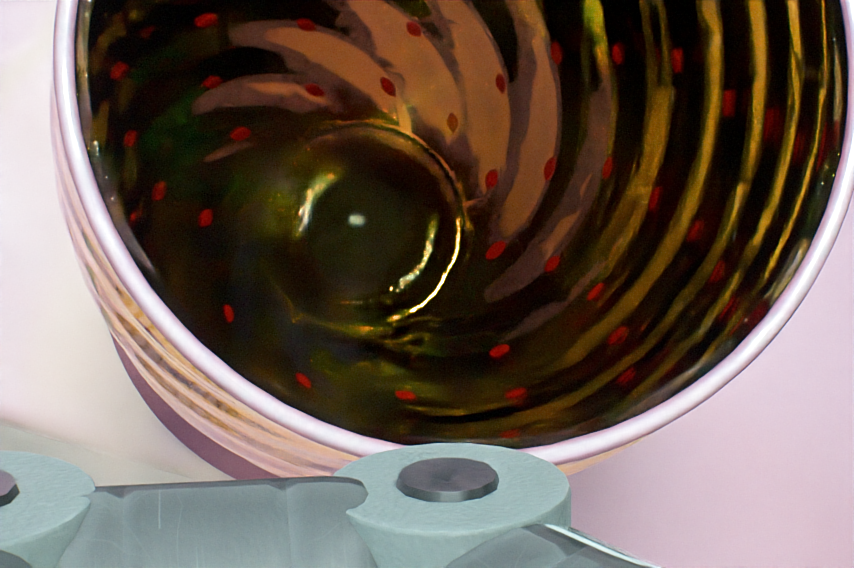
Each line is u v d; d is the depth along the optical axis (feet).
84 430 1.033
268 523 0.341
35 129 1.049
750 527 1.073
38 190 1.046
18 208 1.044
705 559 1.068
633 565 0.324
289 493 0.349
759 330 0.633
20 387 1.033
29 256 1.041
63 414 1.034
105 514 0.341
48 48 1.053
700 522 1.070
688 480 1.072
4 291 1.038
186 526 0.340
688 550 1.068
